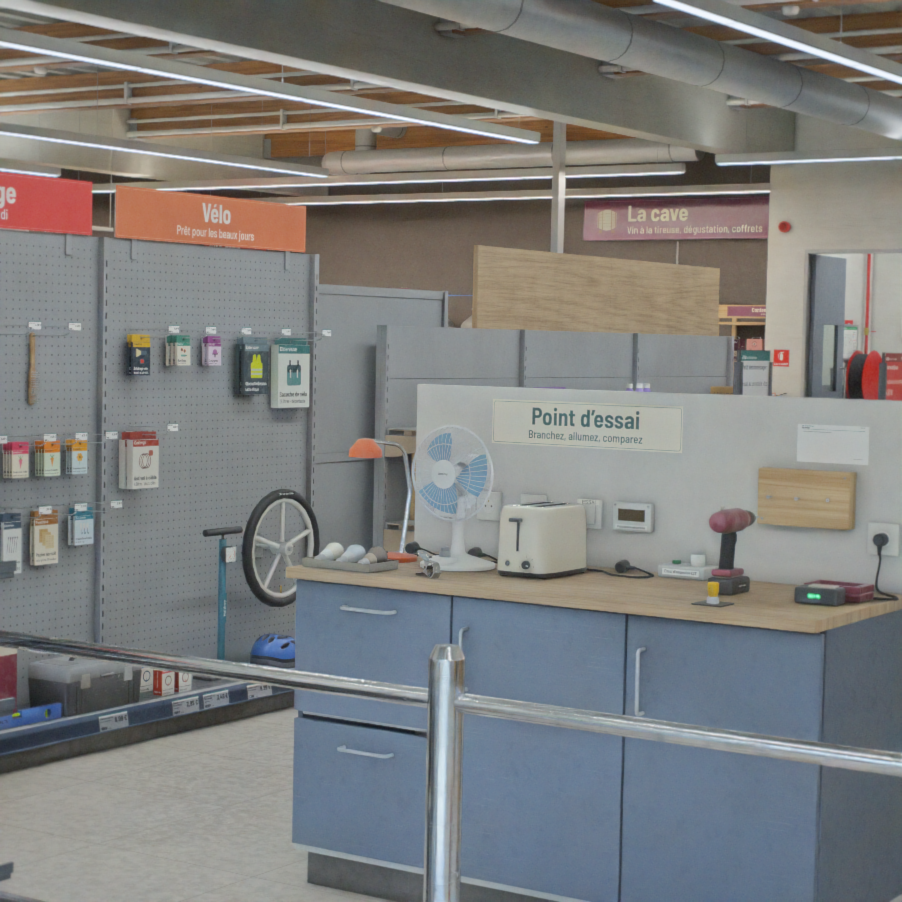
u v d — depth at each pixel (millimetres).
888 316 19096
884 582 5168
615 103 14702
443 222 21877
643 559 5556
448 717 3176
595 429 5626
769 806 4737
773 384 17620
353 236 22559
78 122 19325
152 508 7932
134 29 10557
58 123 19101
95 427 7638
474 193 20419
